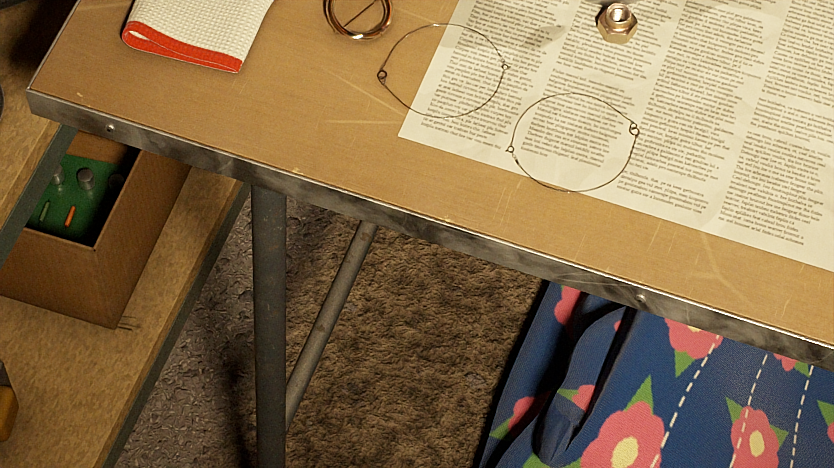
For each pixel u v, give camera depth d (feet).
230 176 3.490
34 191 4.316
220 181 5.717
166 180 5.533
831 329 3.234
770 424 5.394
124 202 5.242
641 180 3.395
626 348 5.281
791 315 3.249
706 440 5.268
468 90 3.502
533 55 3.542
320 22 3.590
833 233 3.333
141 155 5.283
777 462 5.318
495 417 5.779
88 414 5.316
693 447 5.248
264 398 4.639
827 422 5.434
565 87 3.503
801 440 5.389
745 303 3.263
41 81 3.525
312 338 5.040
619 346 5.348
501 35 3.567
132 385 5.362
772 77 3.510
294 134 3.457
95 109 3.494
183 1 3.587
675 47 3.548
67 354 5.416
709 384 5.320
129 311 5.487
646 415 5.229
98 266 5.184
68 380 5.372
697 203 3.368
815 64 3.524
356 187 3.395
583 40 3.559
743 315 3.252
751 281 3.285
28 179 4.275
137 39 3.561
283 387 4.629
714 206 3.365
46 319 5.476
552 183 3.394
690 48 3.547
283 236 4.076
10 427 5.217
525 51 3.547
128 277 5.434
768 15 3.585
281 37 3.572
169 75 3.529
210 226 5.634
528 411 5.787
